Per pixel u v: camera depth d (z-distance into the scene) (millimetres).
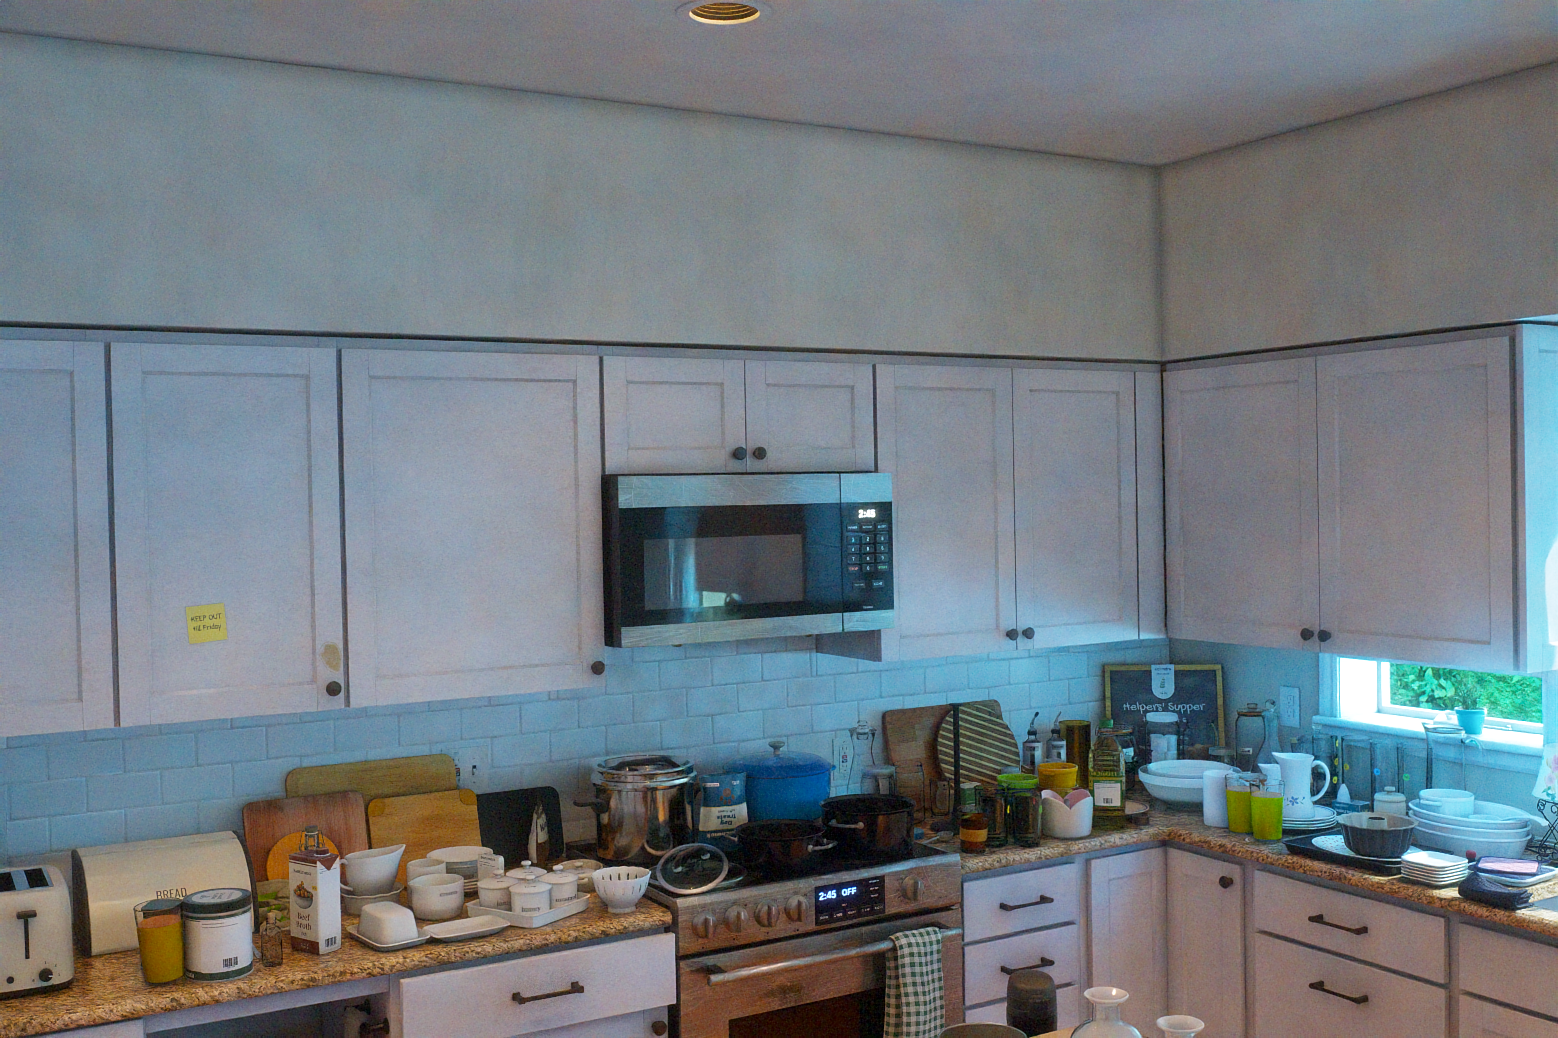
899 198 4008
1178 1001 4070
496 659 3490
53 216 3001
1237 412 4258
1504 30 3147
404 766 3673
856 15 2986
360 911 3362
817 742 4282
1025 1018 2067
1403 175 3739
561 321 3538
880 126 3907
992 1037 2083
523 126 3490
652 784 3662
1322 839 3801
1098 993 3983
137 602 3101
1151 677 4771
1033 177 4232
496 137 3458
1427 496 3736
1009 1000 2085
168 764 3429
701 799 4101
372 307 3319
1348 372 3922
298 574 3268
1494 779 3947
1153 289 4456
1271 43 3222
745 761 3927
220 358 3181
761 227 3802
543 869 3433
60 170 3007
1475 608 3628
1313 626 4039
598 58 3246
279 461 3248
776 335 3824
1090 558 4374
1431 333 3796
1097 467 4386
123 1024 2803
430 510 3413
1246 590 4245
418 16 2934
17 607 2996
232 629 3201
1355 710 4401
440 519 3424
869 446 3988
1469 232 3586
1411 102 3713
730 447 3784
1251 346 4172
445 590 3430
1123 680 4780
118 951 3101
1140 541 4460
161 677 3130
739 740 4159
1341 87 3591
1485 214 3548
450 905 3310
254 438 3222
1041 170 4246
